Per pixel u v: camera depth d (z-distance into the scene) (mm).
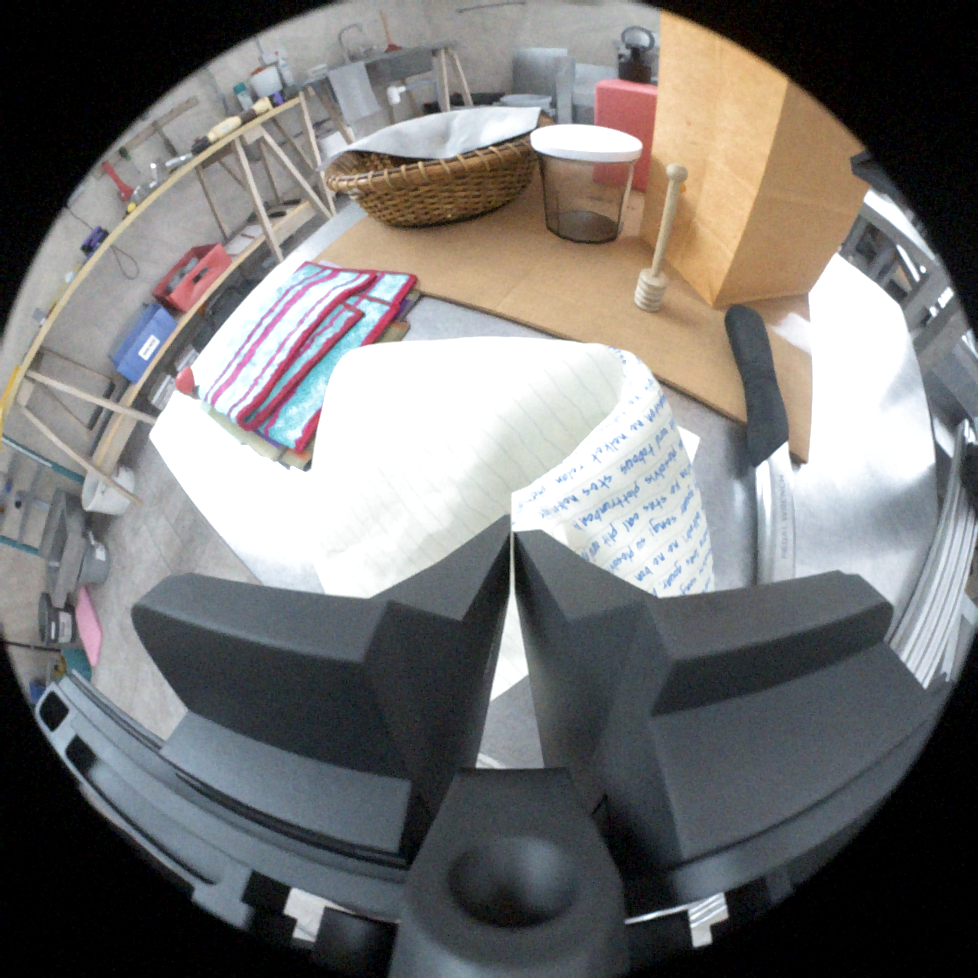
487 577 58
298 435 210
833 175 84
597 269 232
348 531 156
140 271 913
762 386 160
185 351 1224
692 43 57
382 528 152
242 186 1045
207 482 227
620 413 102
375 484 150
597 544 96
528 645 70
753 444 162
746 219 133
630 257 235
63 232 389
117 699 753
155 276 1008
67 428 860
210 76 419
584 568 58
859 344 188
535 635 62
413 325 241
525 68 1217
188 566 899
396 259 267
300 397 216
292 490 211
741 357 173
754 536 162
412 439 143
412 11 762
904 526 136
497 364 131
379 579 157
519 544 76
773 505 148
